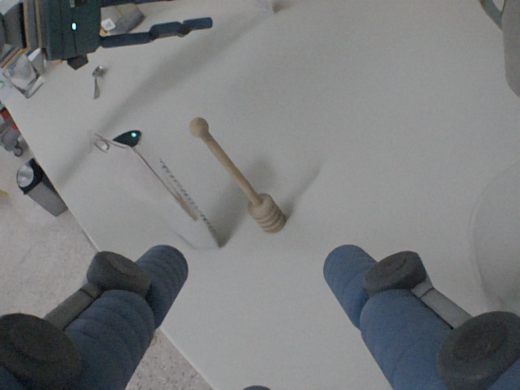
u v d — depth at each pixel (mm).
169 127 486
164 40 694
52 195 2265
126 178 279
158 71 613
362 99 365
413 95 339
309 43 464
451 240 248
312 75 421
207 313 298
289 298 276
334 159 335
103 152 259
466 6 385
